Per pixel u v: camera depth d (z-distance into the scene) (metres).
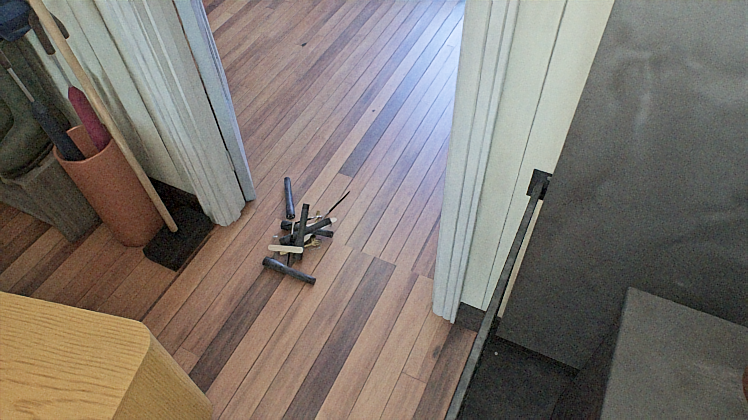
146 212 1.774
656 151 0.834
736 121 0.740
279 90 2.365
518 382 1.491
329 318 1.644
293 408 1.473
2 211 1.973
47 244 1.867
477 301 1.495
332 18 2.721
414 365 1.538
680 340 0.794
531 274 1.227
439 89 2.328
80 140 1.629
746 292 0.966
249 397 1.497
